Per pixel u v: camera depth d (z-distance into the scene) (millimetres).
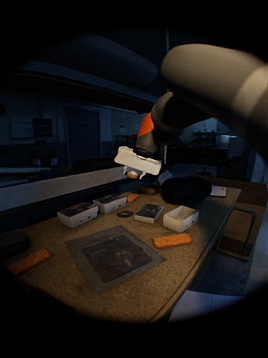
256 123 138
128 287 329
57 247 463
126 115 4744
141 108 1308
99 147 4204
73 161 3695
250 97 140
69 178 741
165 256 437
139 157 655
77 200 1660
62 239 507
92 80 739
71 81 676
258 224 1194
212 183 1406
